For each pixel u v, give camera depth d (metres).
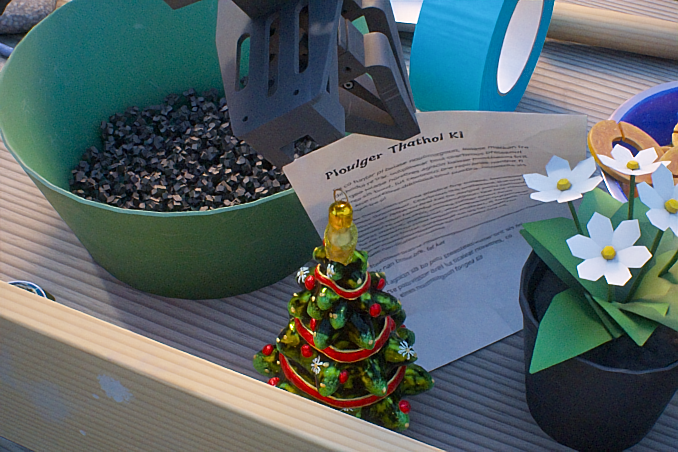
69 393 0.503
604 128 0.629
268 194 0.660
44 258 0.667
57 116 0.683
